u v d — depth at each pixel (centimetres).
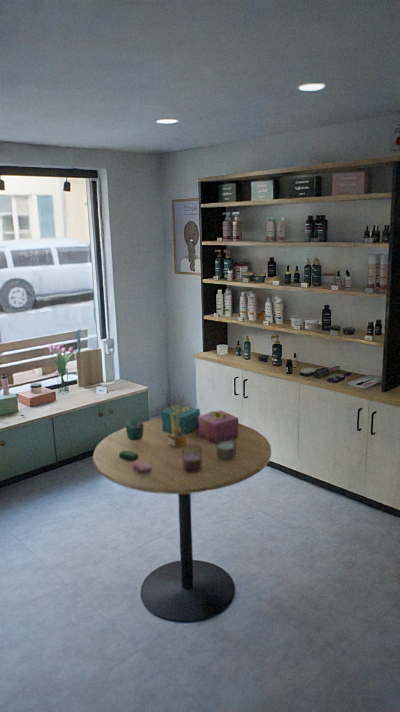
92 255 469.5
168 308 493.8
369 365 353.0
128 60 195.0
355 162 307.1
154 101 262.3
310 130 354.3
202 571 278.2
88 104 264.8
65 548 303.3
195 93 248.3
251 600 257.7
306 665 219.4
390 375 320.7
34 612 253.8
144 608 254.4
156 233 475.9
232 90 244.5
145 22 158.5
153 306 485.9
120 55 189.0
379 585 265.7
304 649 227.6
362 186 318.5
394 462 313.6
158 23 159.6
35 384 413.2
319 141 350.9
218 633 237.7
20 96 244.6
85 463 410.5
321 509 336.4
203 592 262.3
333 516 328.1
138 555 295.1
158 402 507.0
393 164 291.3
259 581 271.1
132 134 358.2
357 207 339.5
